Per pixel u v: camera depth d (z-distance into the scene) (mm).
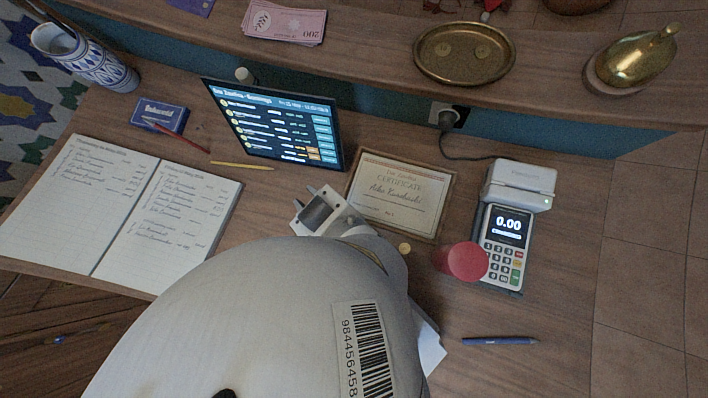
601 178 506
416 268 503
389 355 50
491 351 463
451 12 1499
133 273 543
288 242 62
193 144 557
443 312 482
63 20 1069
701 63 395
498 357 460
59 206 587
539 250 489
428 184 522
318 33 466
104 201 582
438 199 513
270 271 52
